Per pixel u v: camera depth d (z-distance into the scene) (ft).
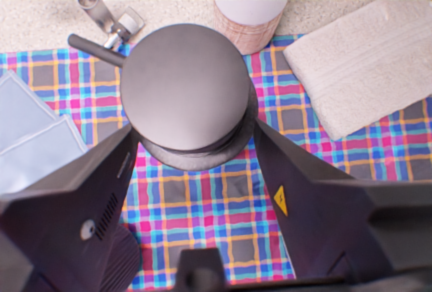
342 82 0.813
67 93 0.886
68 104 0.882
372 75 0.811
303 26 0.921
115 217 0.325
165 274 0.839
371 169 0.878
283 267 0.846
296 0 0.929
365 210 0.183
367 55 0.819
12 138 0.866
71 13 0.913
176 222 0.853
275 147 0.330
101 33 0.909
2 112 0.873
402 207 0.174
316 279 0.210
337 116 0.808
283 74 0.902
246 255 0.847
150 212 0.855
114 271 0.605
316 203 0.249
